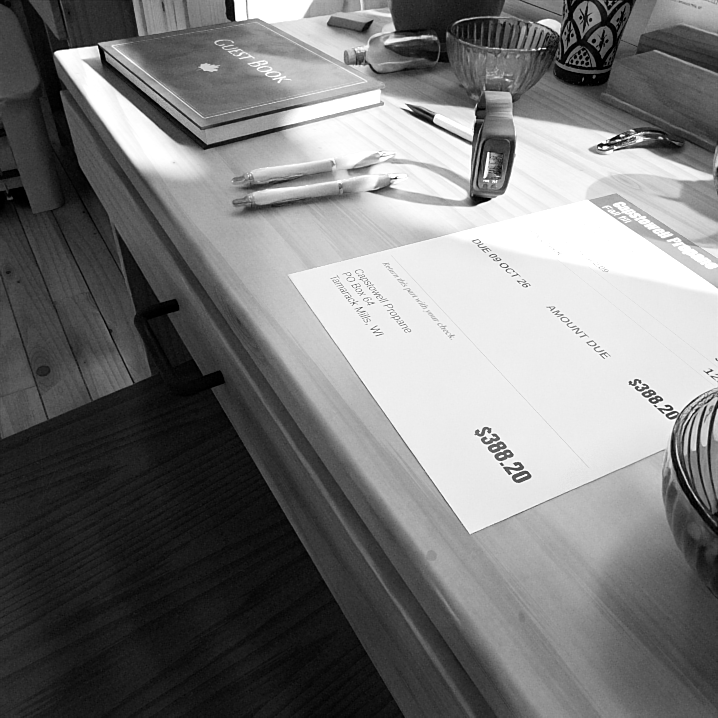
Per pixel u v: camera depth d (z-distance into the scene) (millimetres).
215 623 546
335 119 626
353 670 521
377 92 644
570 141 605
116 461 667
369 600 339
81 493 637
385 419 344
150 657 524
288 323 400
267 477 454
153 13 1346
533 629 263
